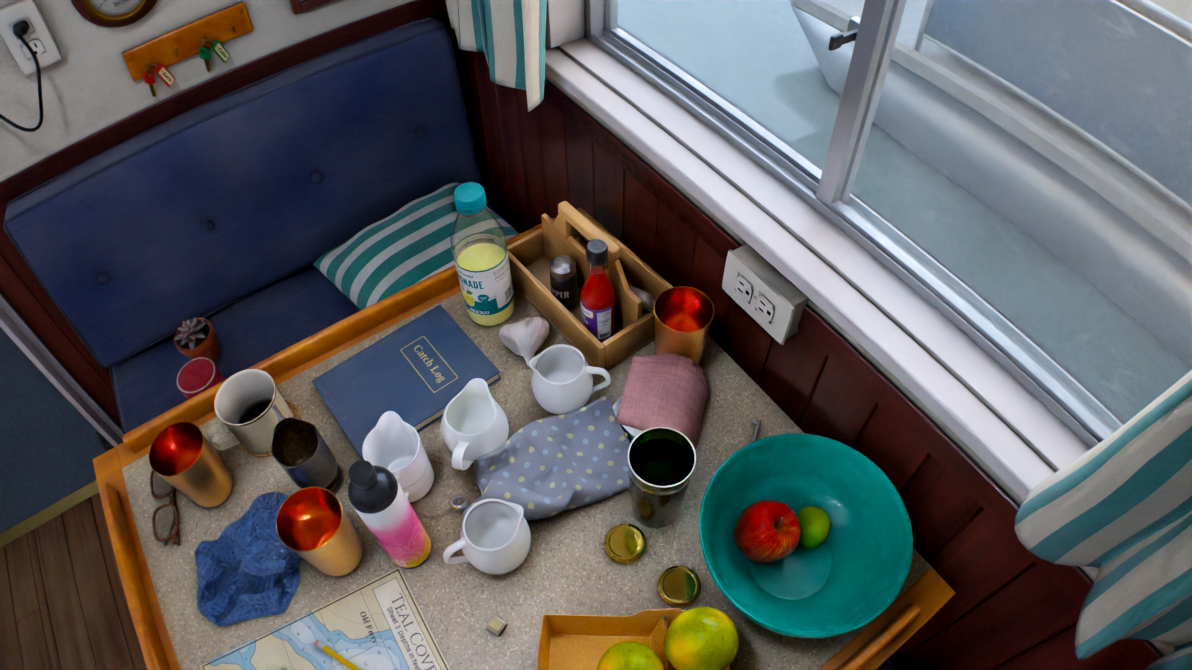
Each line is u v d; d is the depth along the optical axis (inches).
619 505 34.17
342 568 30.61
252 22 45.72
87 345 48.59
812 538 31.30
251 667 28.69
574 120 43.62
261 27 46.41
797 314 32.84
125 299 48.60
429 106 55.29
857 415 33.35
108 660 53.76
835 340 31.82
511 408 37.63
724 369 39.16
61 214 41.91
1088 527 19.22
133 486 34.18
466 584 31.64
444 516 33.76
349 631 30.04
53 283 44.14
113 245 45.68
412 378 37.96
